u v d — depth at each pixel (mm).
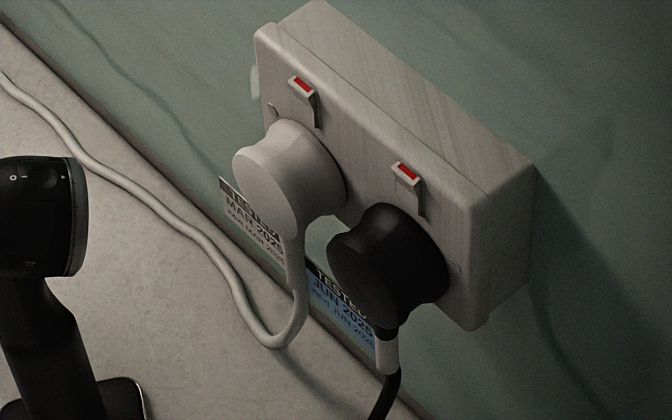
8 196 602
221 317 785
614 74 460
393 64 560
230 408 753
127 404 752
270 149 582
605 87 467
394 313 551
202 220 823
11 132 874
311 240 733
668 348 525
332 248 562
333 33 572
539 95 499
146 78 790
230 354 771
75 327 684
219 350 774
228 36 675
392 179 549
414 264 549
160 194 836
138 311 793
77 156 852
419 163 529
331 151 578
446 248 546
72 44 855
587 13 454
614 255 519
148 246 816
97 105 902
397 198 555
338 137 566
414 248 549
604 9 446
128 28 769
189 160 808
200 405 756
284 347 770
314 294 638
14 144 869
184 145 801
